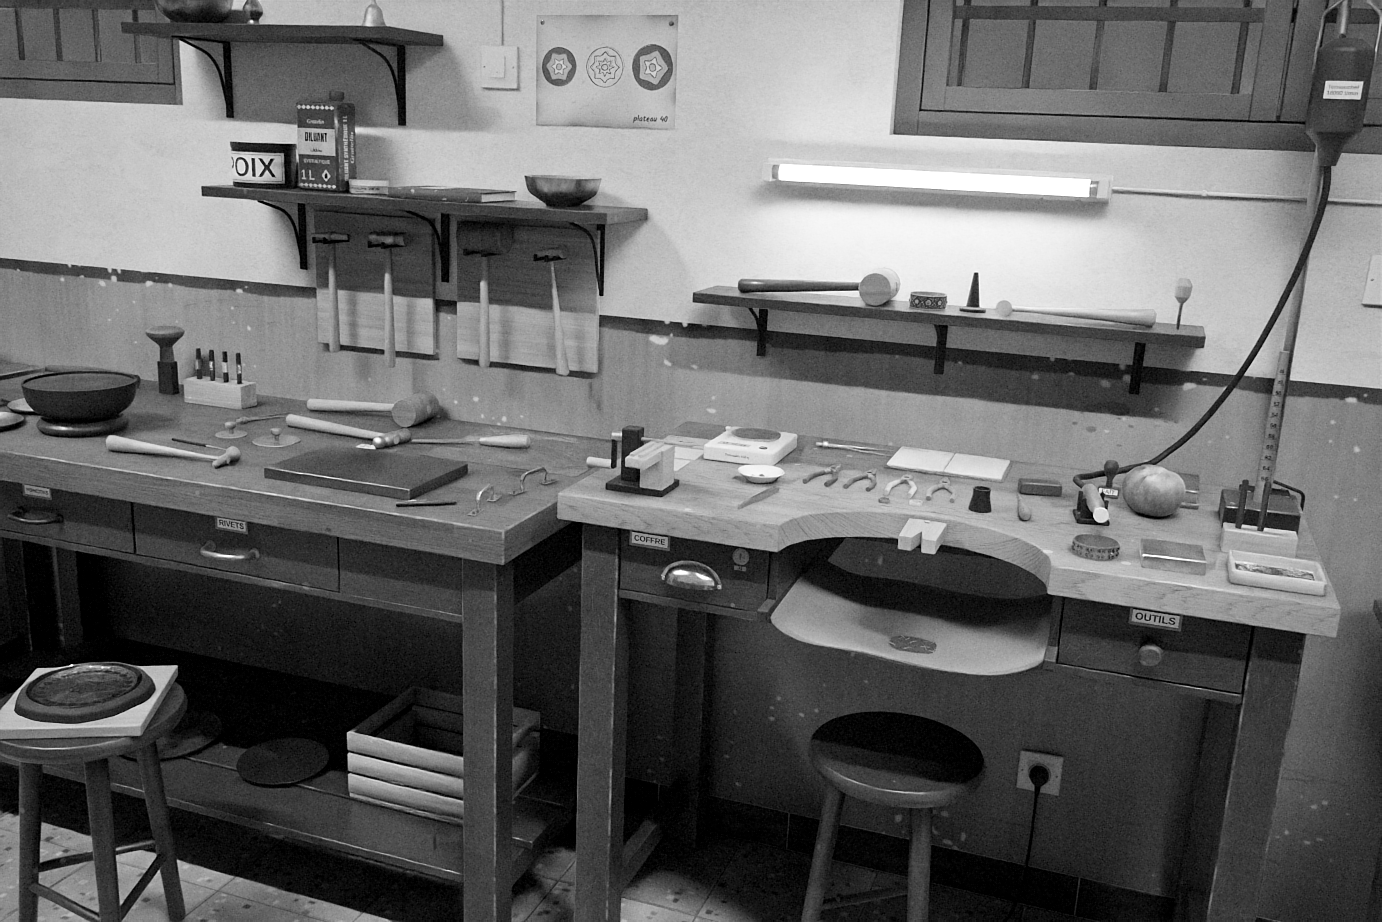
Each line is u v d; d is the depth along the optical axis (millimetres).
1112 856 2466
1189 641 1765
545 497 2200
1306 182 2088
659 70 2421
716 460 2258
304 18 2661
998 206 2265
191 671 3017
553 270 2530
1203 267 2171
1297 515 1933
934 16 2258
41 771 2175
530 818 2439
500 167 2583
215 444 2457
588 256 2543
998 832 2537
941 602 2143
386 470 2252
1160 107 2165
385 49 2613
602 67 2459
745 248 2444
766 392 2495
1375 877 2033
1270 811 1774
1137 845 2443
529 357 2641
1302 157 2082
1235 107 2126
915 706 2537
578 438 2630
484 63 2534
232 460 2336
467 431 2649
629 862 2347
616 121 2473
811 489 2100
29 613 3213
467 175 2613
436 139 2619
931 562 2457
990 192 2231
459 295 2665
